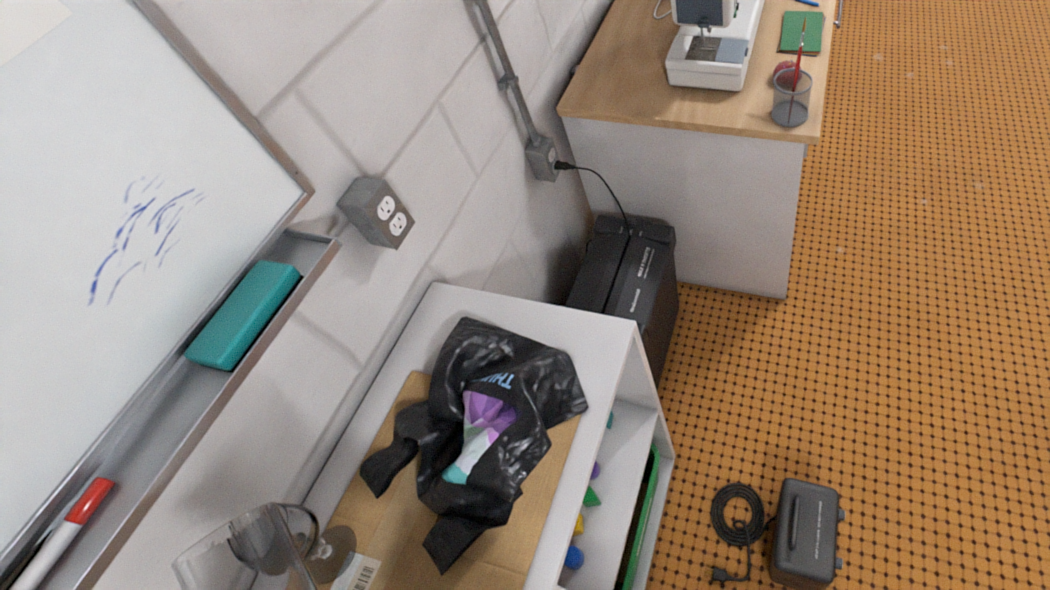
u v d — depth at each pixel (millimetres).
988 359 1613
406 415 838
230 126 630
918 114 2262
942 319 1702
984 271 1791
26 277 478
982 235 1877
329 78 767
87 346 526
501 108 1197
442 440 821
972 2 2704
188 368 616
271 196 689
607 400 863
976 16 2632
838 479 1452
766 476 1472
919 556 1332
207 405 586
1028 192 1970
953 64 2434
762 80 1362
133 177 545
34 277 483
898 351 1652
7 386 475
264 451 742
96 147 514
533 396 848
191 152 593
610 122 1372
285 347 753
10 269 468
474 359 890
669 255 1499
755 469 1486
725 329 1747
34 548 507
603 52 1494
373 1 824
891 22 2664
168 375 609
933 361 1624
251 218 667
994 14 2629
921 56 2487
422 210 989
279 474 769
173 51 565
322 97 760
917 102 2306
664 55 1461
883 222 1947
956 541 1344
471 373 888
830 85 2421
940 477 1433
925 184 2034
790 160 1316
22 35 457
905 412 1542
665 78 1401
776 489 1451
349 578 738
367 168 853
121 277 546
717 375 1657
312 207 766
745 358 1682
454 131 1049
